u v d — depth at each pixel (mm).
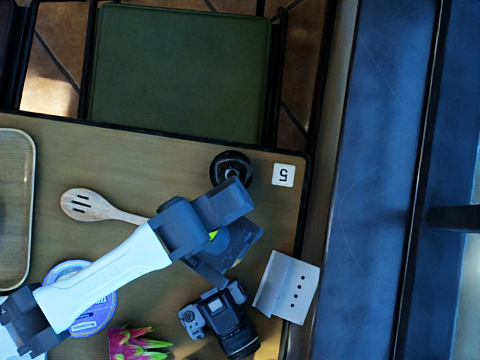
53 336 986
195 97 1666
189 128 1655
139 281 1392
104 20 1679
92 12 1723
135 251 1008
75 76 2141
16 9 1693
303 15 2146
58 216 1399
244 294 1321
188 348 1385
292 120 2132
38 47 2146
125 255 1006
